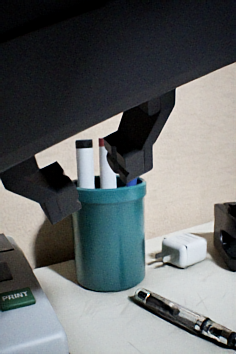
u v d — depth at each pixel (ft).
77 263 1.095
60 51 0.284
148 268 1.231
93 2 0.280
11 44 0.255
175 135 1.637
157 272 1.195
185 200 1.735
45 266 1.354
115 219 1.012
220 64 0.414
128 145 0.487
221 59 0.406
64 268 1.248
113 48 0.312
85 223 1.030
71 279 1.159
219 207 1.321
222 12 0.358
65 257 1.400
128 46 0.320
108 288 1.052
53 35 0.271
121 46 0.315
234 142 1.893
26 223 1.285
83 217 1.030
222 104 1.796
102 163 1.143
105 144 0.508
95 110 0.346
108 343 0.803
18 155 0.327
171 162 1.646
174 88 0.398
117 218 1.013
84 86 0.320
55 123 0.328
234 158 1.911
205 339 0.799
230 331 0.758
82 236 1.047
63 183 0.450
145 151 0.482
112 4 0.282
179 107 1.627
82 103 0.331
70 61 0.295
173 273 1.181
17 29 0.258
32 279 0.810
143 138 0.470
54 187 0.447
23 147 0.323
